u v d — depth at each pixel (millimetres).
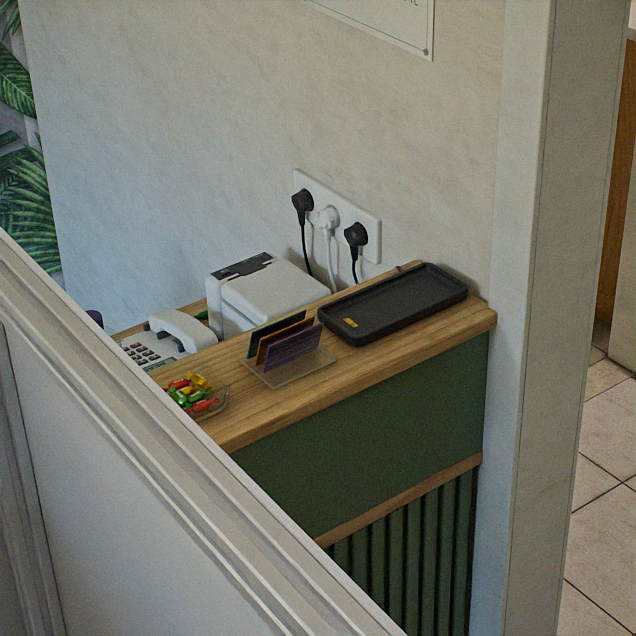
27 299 822
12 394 990
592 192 1609
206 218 2355
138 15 2290
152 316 2054
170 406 710
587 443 2998
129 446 696
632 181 2997
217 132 2196
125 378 733
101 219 2804
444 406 1729
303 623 571
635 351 3199
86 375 737
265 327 1570
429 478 1783
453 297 1689
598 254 1680
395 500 1754
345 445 1635
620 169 3169
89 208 2841
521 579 1946
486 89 1561
